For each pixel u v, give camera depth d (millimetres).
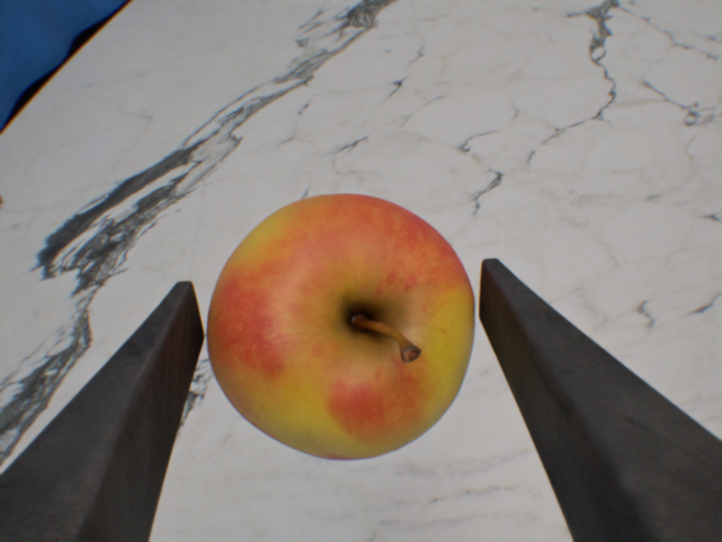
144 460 76
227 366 105
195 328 113
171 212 429
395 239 109
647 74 457
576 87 454
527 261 377
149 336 93
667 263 364
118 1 596
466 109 451
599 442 63
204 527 310
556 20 502
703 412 309
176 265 404
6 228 445
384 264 107
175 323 100
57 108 517
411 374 104
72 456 64
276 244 106
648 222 381
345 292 106
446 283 110
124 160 465
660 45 476
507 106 449
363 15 528
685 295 350
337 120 458
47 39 528
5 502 55
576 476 68
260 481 322
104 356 373
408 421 104
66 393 362
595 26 494
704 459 56
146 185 447
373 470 320
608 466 59
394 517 305
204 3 573
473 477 311
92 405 75
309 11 541
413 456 321
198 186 439
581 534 65
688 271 359
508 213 397
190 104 489
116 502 64
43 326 391
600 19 500
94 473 62
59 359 375
